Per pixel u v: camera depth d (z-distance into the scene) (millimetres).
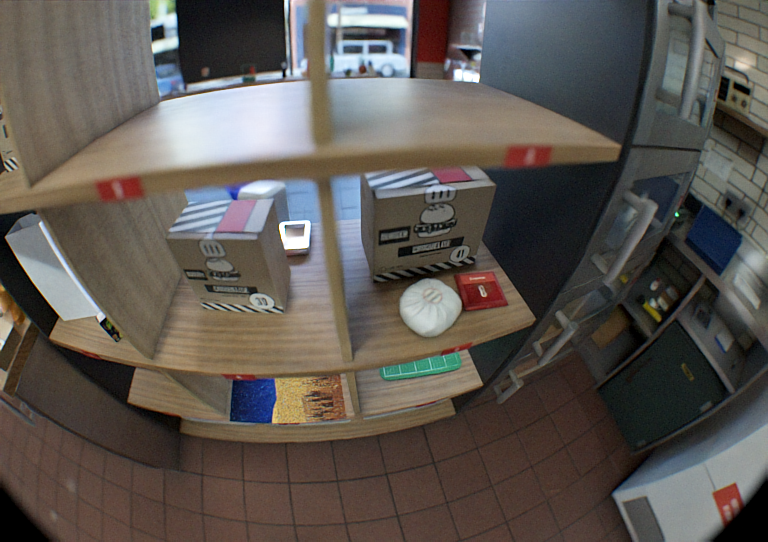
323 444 811
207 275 431
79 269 225
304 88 479
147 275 407
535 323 499
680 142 334
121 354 328
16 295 193
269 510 503
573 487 490
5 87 83
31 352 192
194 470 562
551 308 484
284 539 395
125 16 303
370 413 618
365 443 830
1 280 156
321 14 169
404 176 543
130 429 427
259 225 426
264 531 409
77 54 207
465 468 706
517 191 550
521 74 484
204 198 2406
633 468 426
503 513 486
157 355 358
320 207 251
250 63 2887
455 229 562
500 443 783
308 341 450
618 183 327
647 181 589
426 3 2872
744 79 341
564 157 269
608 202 348
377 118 297
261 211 460
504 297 525
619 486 384
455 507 552
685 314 540
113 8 261
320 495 604
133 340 310
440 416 865
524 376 799
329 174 223
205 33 2543
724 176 534
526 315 494
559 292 463
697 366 388
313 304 526
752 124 305
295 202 2406
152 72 442
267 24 2701
